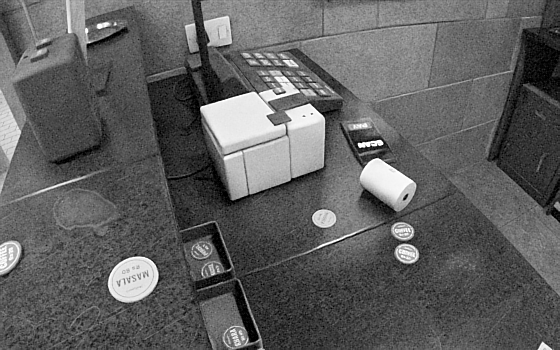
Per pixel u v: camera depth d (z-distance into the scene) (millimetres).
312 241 561
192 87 923
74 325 211
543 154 1593
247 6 1014
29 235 273
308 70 937
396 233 555
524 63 1614
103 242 266
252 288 503
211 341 218
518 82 1688
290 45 1147
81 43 474
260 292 498
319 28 1145
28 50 321
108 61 542
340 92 905
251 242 566
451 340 416
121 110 422
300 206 618
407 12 1222
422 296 472
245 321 460
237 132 574
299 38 1143
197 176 692
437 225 565
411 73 1411
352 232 569
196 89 838
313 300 483
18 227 281
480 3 1309
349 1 1119
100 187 316
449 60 1445
